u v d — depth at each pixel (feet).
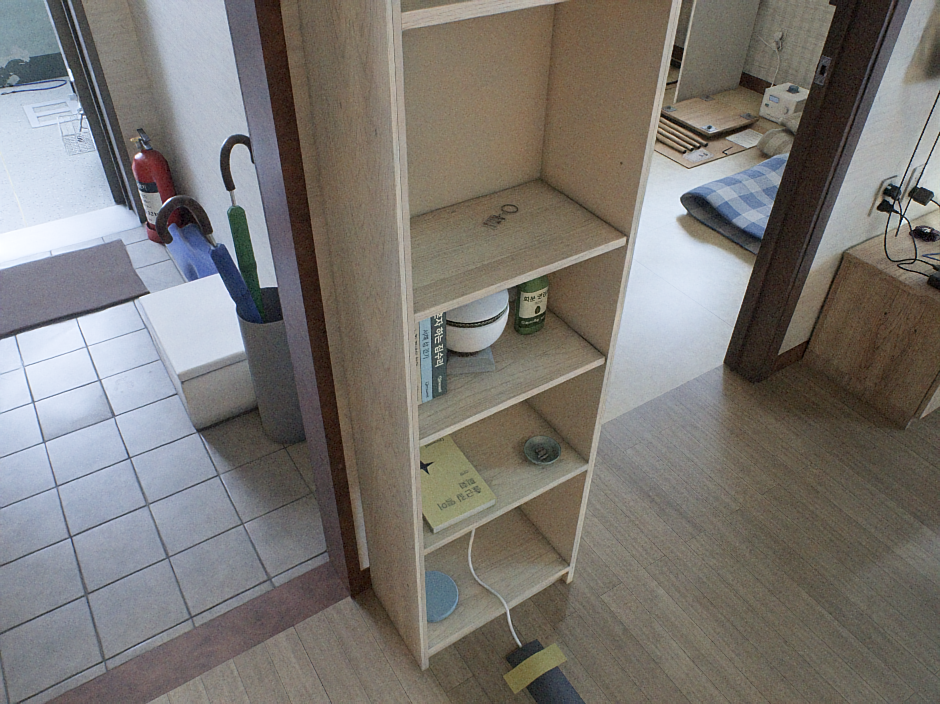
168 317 7.497
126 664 5.520
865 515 6.676
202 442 7.237
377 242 3.280
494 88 3.893
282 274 4.217
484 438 5.285
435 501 4.757
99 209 10.658
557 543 5.976
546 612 5.896
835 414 7.664
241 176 6.968
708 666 5.574
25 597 5.928
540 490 4.952
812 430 7.483
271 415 6.988
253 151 3.835
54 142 12.327
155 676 5.454
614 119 3.720
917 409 7.334
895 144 6.776
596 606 5.943
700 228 10.500
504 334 4.640
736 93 14.461
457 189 4.140
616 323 4.326
